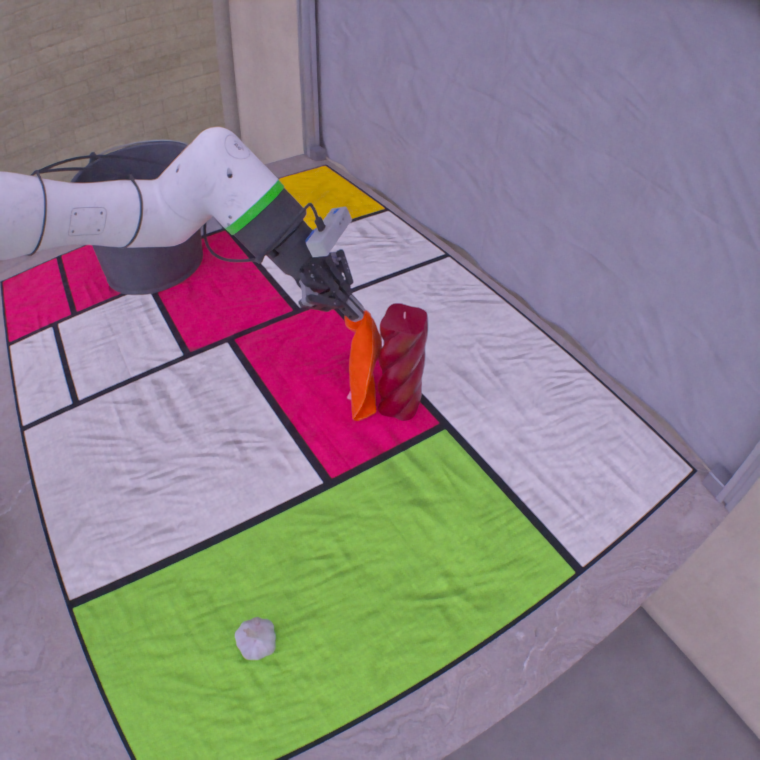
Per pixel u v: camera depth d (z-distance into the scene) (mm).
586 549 809
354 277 1272
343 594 773
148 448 948
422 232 1405
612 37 720
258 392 1037
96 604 743
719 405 842
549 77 878
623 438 956
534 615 741
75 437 961
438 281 1262
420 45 1116
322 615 750
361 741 623
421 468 923
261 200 751
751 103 572
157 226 781
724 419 839
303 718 644
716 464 881
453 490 893
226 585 779
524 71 913
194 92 2460
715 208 712
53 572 774
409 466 926
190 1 2117
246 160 739
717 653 1232
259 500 881
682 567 1289
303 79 1533
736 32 529
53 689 640
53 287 1280
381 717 646
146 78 2272
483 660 699
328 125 1625
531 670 683
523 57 896
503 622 736
